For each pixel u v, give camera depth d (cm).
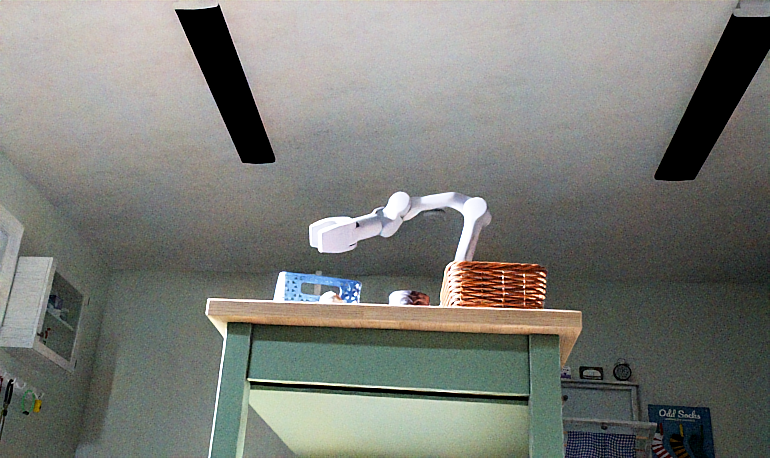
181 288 587.5
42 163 461.0
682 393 487.6
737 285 507.3
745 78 315.2
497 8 303.9
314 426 212.0
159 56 355.0
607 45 316.2
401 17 314.4
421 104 366.6
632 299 517.2
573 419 438.3
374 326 175.1
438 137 390.4
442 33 320.4
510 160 402.5
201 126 405.0
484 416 180.6
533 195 432.6
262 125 388.5
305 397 182.7
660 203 425.5
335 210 475.1
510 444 205.6
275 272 576.6
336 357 175.4
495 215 458.6
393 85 355.7
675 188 409.8
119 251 572.4
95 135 425.0
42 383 504.9
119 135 422.2
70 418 543.4
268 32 331.6
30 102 401.9
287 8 316.8
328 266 555.4
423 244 505.3
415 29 319.9
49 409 514.4
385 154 410.4
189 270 591.7
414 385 169.4
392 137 394.9
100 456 546.9
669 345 500.8
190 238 537.0
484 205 222.9
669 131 364.7
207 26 321.5
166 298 586.6
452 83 349.7
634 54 319.3
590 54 322.2
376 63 342.6
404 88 356.8
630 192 418.4
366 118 382.1
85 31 344.4
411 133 389.7
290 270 569.9
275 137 406.9
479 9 305.5
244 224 507.2
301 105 378.0
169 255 569.0
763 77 323.5
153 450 541.0
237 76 351.2
